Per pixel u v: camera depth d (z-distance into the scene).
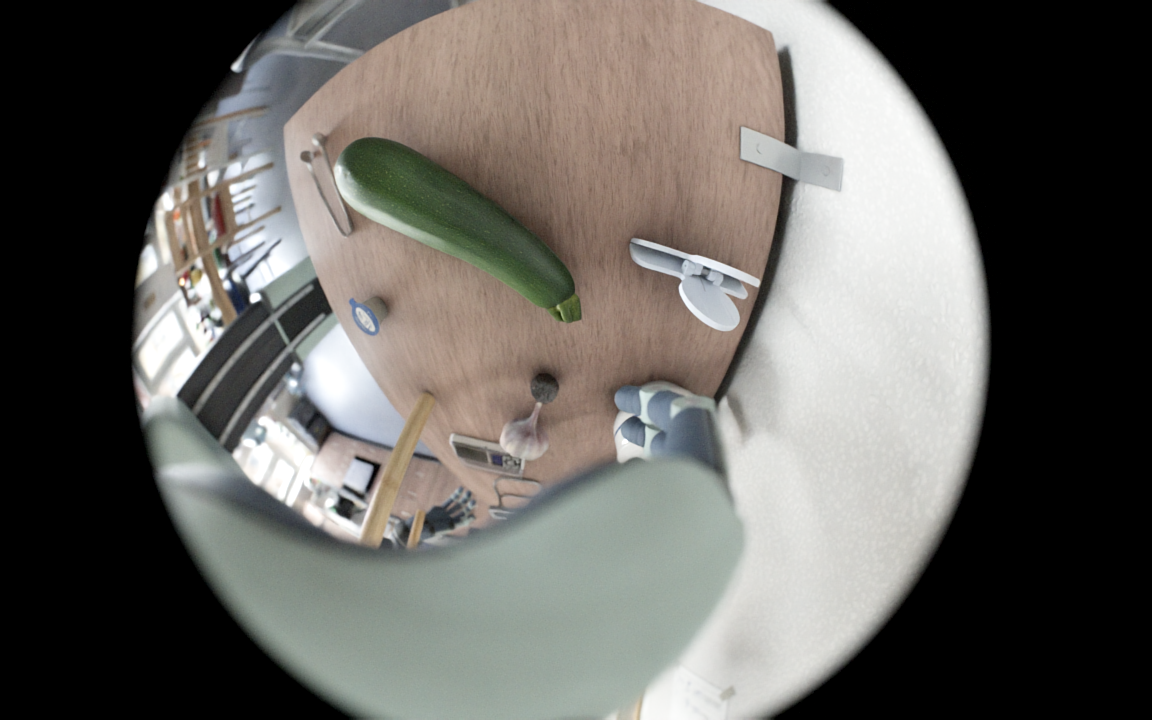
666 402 0.069
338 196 0.122
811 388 0.117
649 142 0.111
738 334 0.193
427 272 0.176
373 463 2.379
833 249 0.086
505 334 0.211
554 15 0.055
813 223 0.099
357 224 0.146
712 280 0.141
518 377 0.244
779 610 0.056
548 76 0.088
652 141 0.111
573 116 0.105
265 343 0.248
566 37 0.068
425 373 0.253
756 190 0.115
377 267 0.173
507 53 0.076
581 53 0.076
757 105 0.074
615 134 0.111
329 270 0.172
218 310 0.406
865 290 0.064
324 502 2.136
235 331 0.167
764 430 0.170
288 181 0.647
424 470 2.391
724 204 0.128
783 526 0.108
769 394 0.170
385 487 0.171
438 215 0.109
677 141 0.108
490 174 0.130
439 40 0.060
